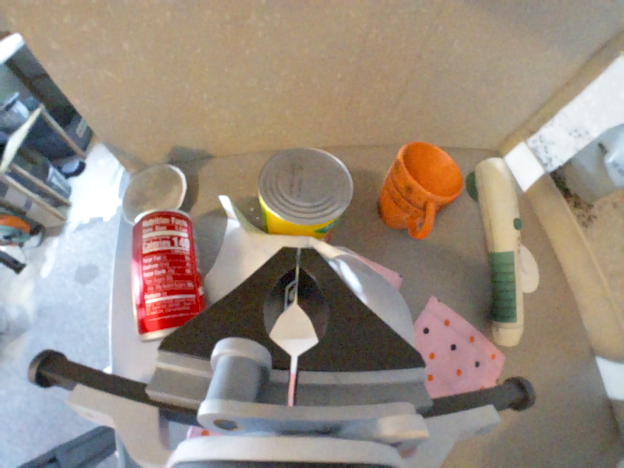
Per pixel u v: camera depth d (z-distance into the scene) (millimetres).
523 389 57
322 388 56
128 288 213
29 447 565
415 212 229
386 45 199
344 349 67
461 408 54
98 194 1175
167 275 166
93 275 981
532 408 203
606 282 237
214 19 148
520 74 237
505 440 185
